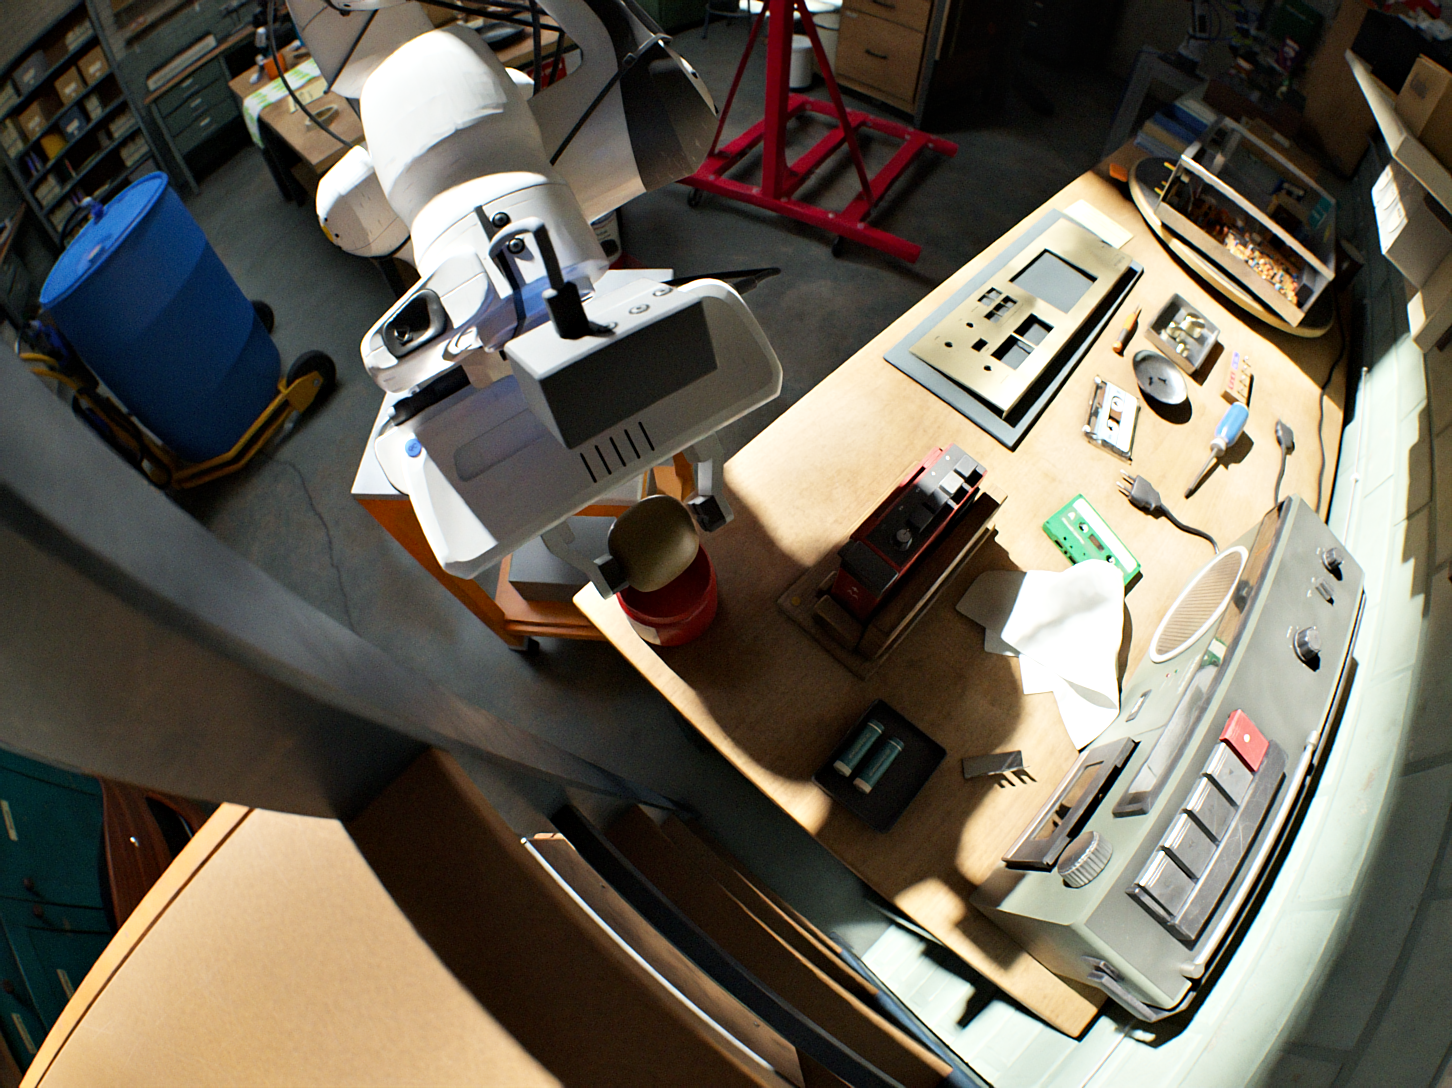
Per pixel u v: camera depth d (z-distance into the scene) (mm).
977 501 508
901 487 493
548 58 1307
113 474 67
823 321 1831
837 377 655
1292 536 378
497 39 1186
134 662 63
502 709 1313
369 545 1475
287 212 2218
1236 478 622
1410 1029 109
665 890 479
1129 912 269
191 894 128
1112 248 771
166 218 954
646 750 1289
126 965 106
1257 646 339
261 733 99
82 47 1184
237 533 1475
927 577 477
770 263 1944
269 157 1997
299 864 141
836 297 1881
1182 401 643
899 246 1825
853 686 514
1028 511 591
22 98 934
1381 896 210
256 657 90
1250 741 295
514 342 225
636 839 498
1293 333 728
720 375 321
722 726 497
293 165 2112
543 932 141
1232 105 1160
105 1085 70
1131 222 842
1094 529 574
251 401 1474
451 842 150
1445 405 412
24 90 916
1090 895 280
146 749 71
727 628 534
